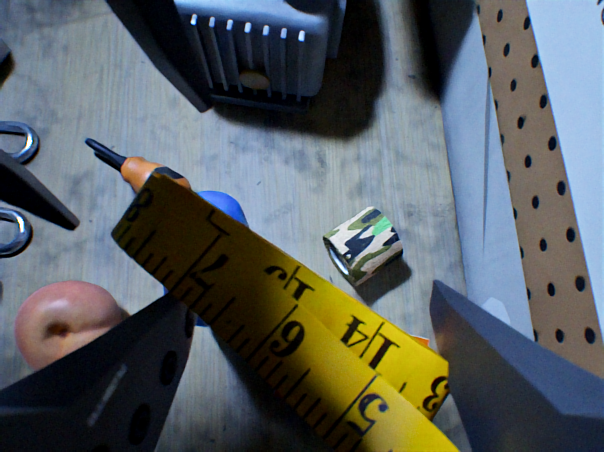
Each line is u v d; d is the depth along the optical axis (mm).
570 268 229
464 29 398
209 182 427
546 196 247
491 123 357
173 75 99
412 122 452
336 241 370
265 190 428
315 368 107
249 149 437
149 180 114
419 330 403
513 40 273
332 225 423
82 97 442
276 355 109
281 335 110
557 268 240
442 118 463
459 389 106
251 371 389
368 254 367
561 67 227
